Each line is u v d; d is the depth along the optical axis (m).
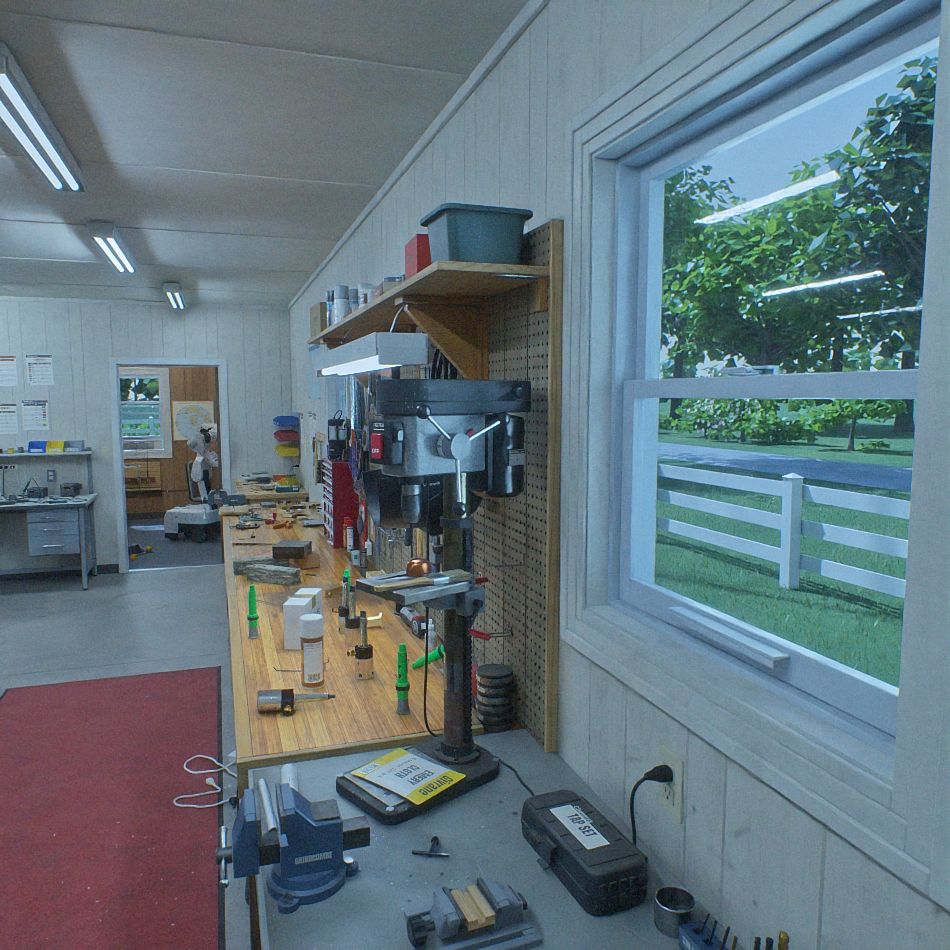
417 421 1.505
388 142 2.752
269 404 7.787
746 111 1.235
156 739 3.850
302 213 3.820
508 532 1.979
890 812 0.881
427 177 2.690
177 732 3.930
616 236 1.550
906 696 0.856
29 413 7.114
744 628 1.241
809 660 1.102
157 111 2.449
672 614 1.378
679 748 1.308
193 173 3.111
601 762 1.584
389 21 1.862
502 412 1.586
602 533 1.618
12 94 2.094
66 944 2.411
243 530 4.639
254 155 2.898
